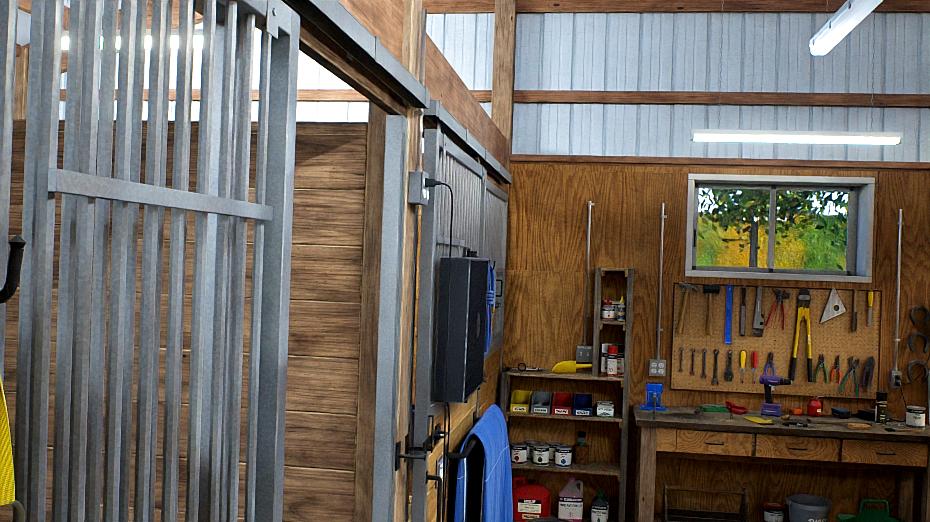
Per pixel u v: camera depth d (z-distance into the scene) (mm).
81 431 989
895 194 5508
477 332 3301
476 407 4232
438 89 3453
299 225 2869
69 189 931
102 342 1148
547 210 5841
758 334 5579
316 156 2862
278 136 1567
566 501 5618
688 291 5650
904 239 5498
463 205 3731
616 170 5775
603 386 5775
